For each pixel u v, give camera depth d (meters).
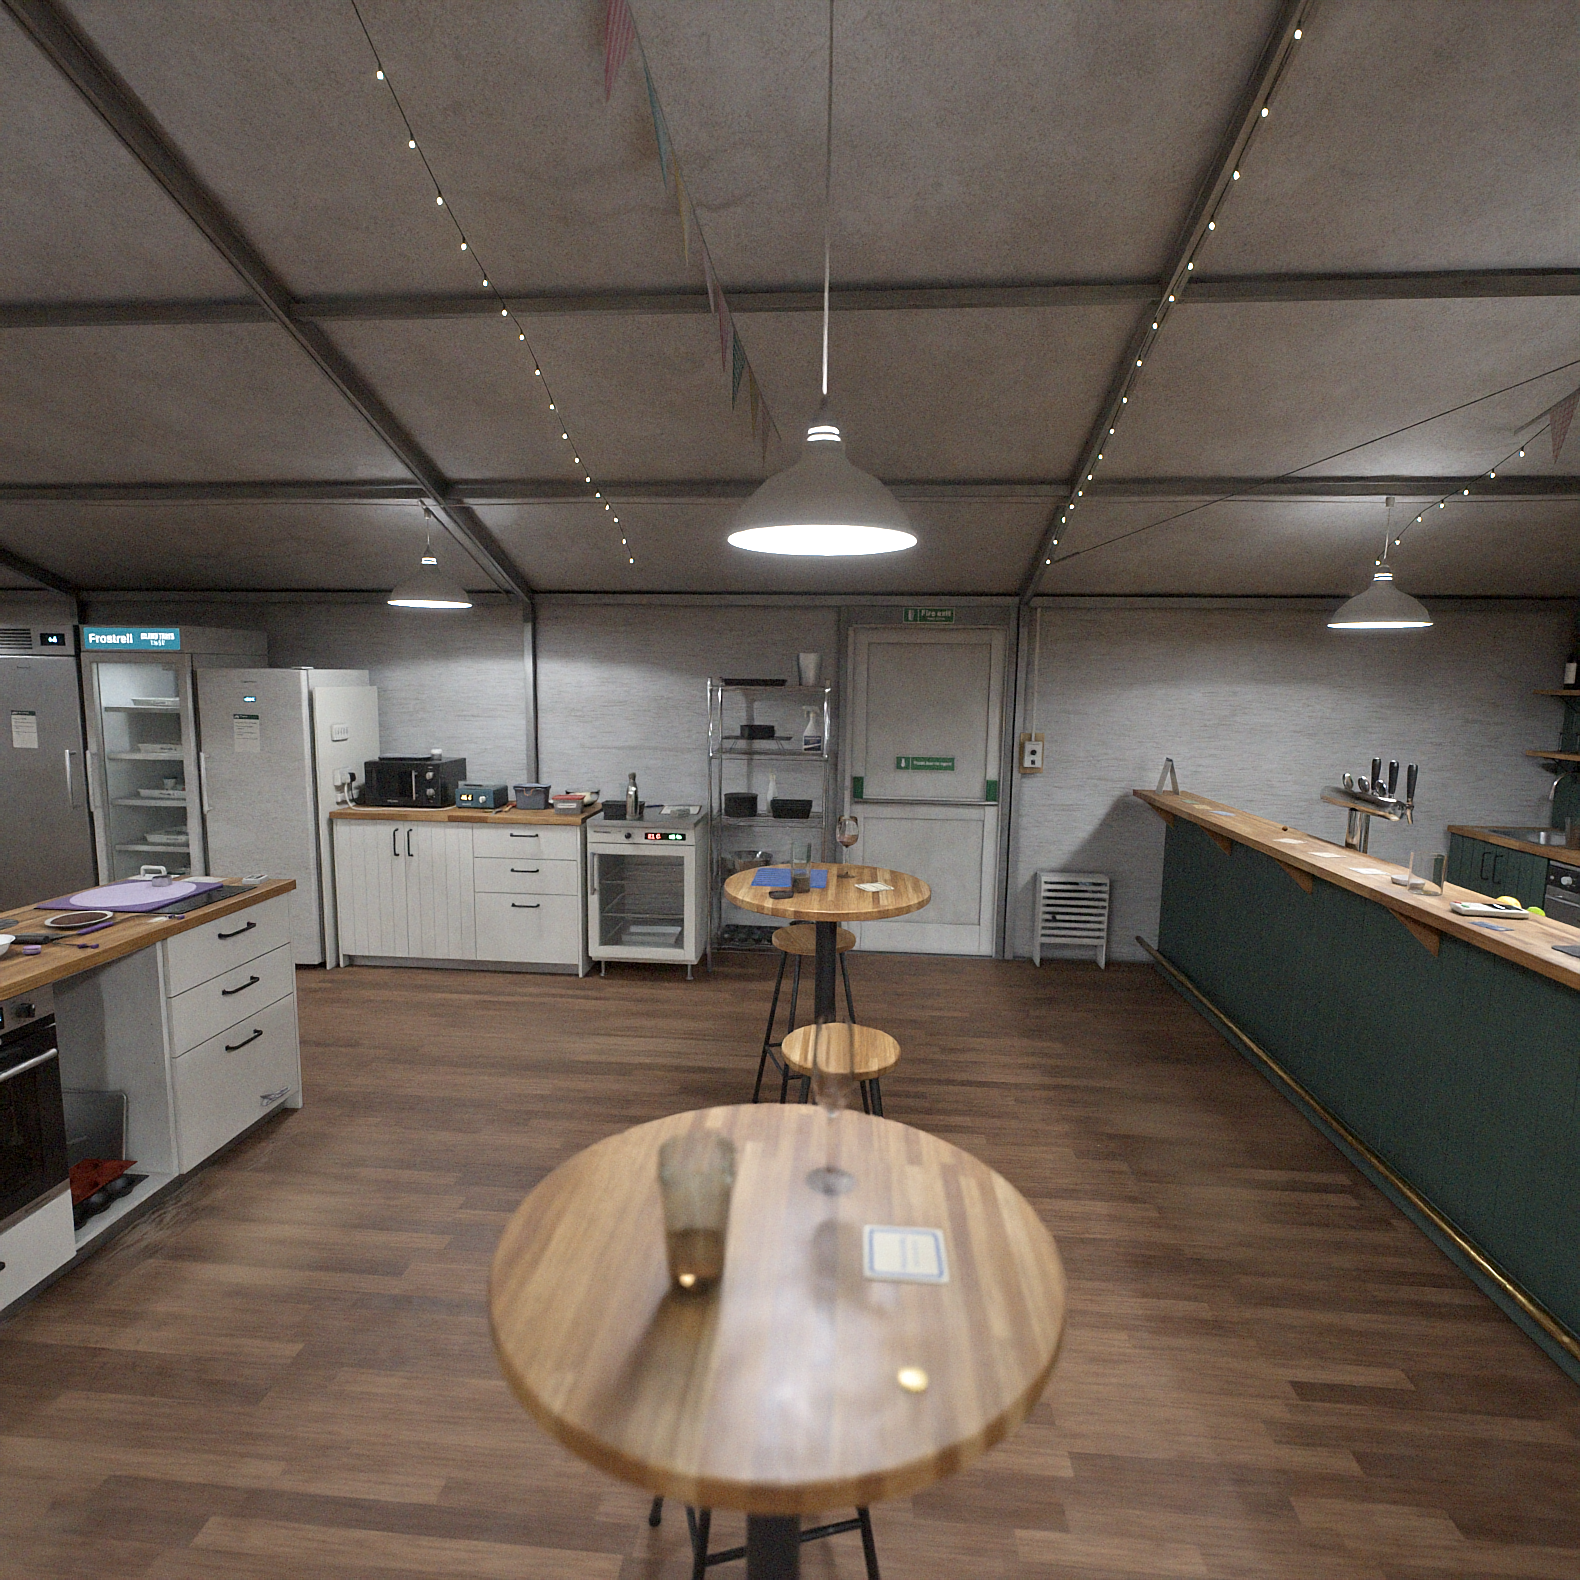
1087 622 5.235
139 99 2.400
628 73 2.265
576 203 2.659
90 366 3.514
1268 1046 3.883
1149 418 3.565
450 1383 2.158
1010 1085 3.774
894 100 2.306
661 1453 0.762
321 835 5.017
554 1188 1.150
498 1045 4.107
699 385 3.464
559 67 2.257
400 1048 4.061
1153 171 2.485
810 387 3.451
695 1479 0.741
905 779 5.419
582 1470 1.928
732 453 3.915
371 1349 2.263
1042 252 2.779
